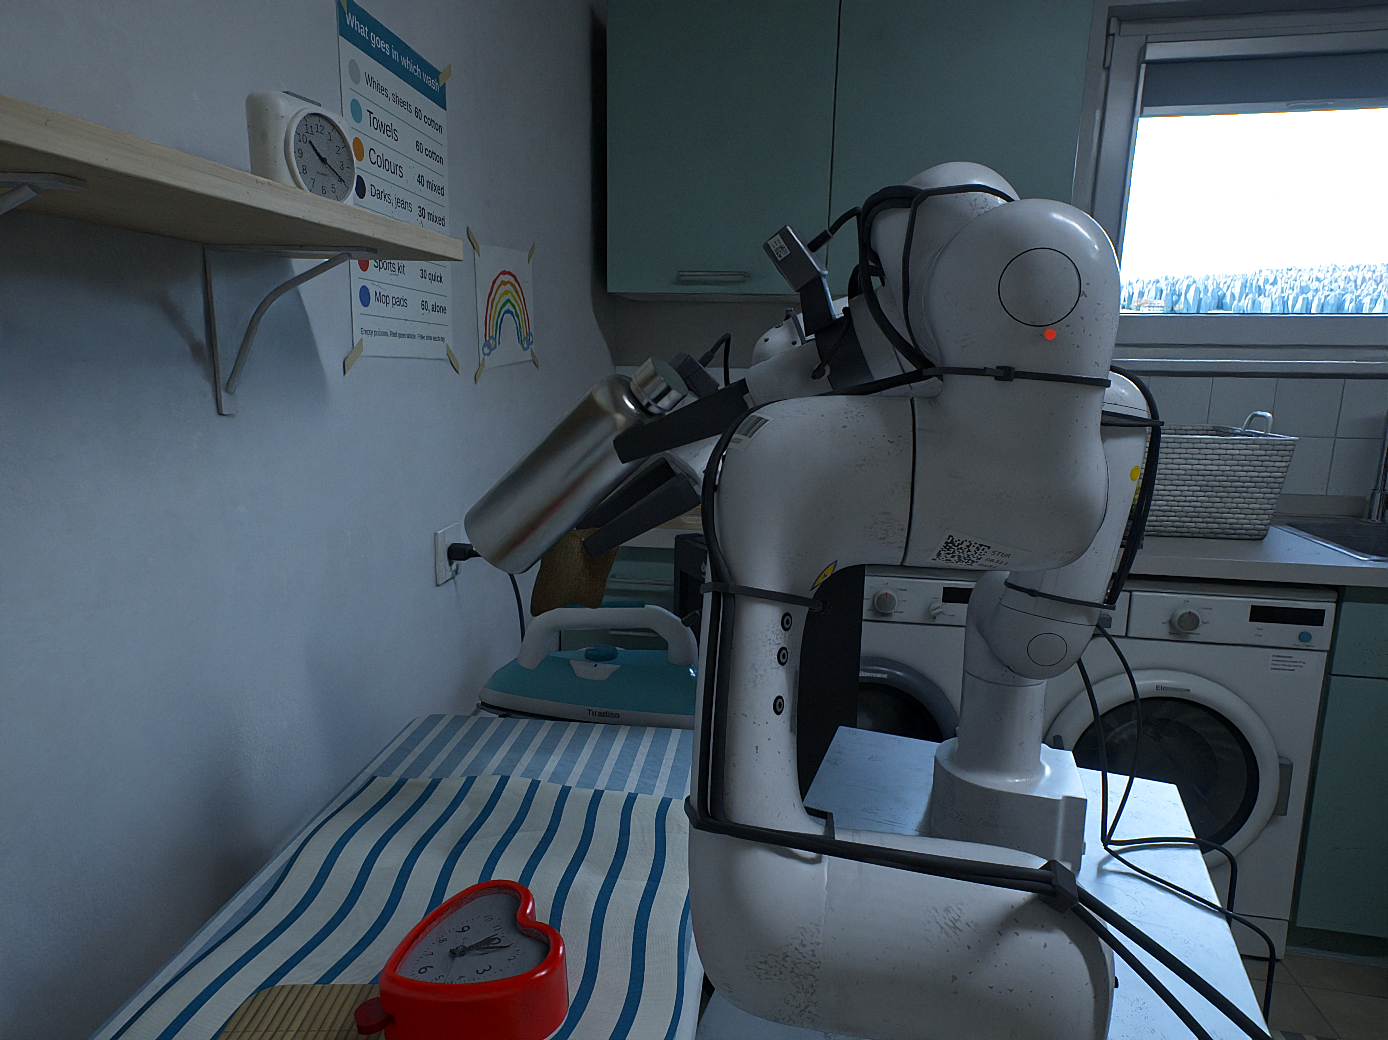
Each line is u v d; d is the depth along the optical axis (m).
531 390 1.784
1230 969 0.727
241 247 0.825
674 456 0.857
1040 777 0.875
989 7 1.922
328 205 0.675
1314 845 1.893
